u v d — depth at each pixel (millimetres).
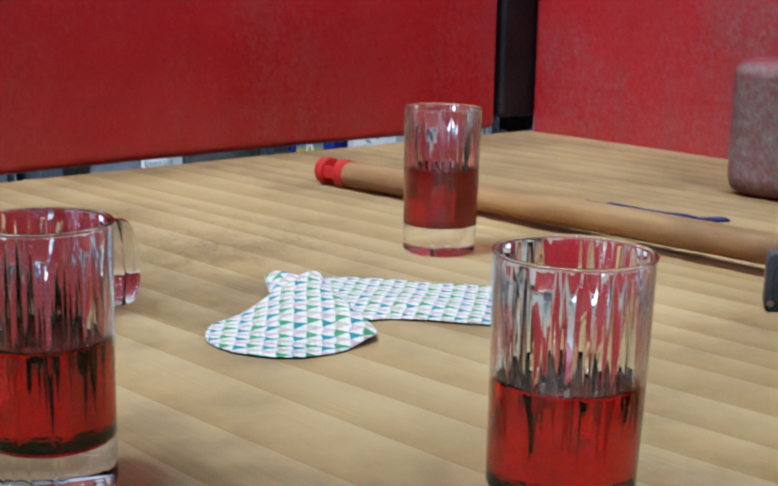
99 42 1240
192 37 1317
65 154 1238
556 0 1650
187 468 508
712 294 821
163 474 500
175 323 720
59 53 1211
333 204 1113
